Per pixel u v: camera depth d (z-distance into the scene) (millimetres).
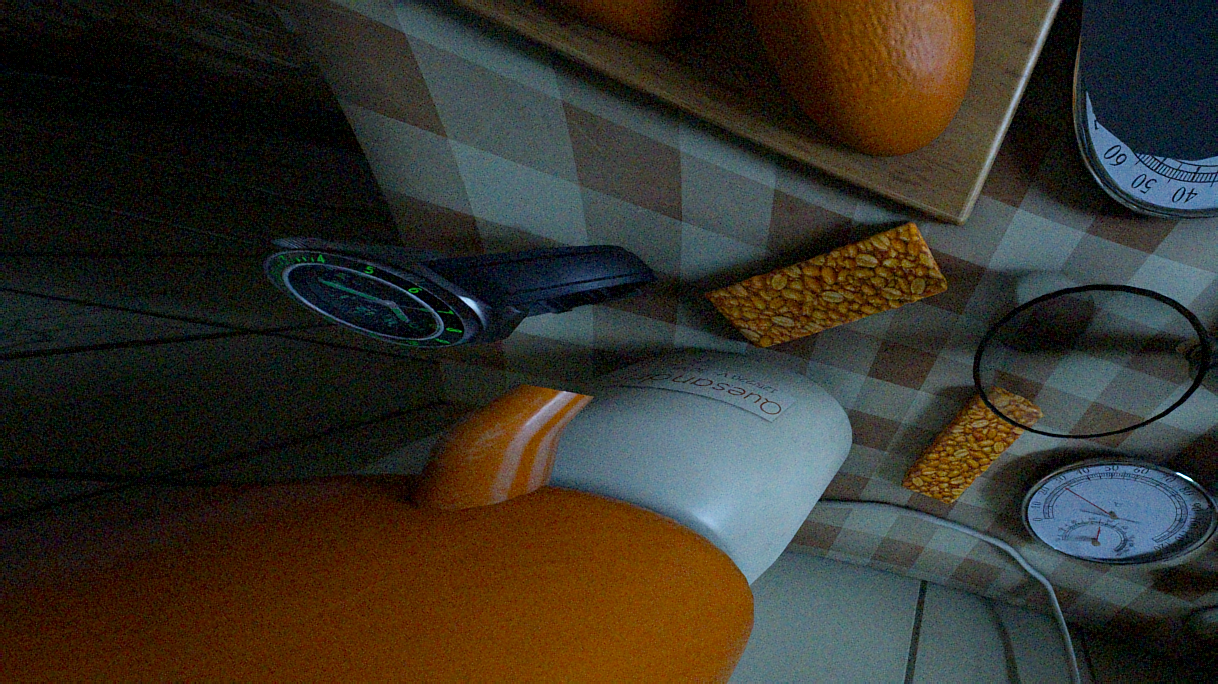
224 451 320
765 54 149
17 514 279
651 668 108
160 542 96
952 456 248
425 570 95
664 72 154
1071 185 174
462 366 242
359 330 158
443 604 92
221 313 428
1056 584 333
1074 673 300
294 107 451
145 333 393
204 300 438
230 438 328
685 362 201
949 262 193
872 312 196
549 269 157
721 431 163
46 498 285
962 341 217
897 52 123
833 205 183
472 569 97
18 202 504
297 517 101
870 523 308
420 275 147
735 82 153
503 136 181
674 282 208
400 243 621
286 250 144
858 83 128
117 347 379
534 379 245
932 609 327
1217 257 188
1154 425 242
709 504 147
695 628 119
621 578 108
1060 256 189
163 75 652
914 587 337
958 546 317
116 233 496
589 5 139
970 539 312
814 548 325
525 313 159
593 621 102
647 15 140
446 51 170
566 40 153
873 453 269
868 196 180
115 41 617
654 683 108
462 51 169
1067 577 328
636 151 179
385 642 87
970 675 299
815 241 192
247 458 318
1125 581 324
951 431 237
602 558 108
